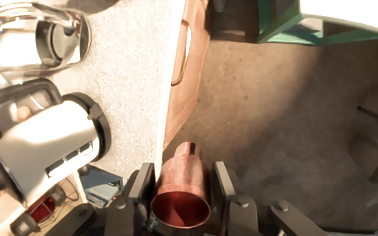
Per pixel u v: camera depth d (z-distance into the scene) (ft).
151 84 0.887
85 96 0.970
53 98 0.810
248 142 4.137
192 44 1.710
